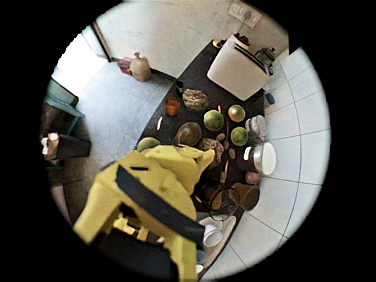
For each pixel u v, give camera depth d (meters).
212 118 0.288
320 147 0.126
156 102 1.181
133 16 0.454
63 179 0.641
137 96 1.142
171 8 0.378
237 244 0.219
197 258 0.188
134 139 1.028
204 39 0.588
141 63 0.916
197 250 0.213
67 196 0.604
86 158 0.823
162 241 0.203
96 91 1.012
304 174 0.155
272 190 0.245
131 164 0.051
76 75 0.949
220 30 0.461
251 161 0.255
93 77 1.033
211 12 0.350
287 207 0.158
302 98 0.221
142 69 0.973
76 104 0.892
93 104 0.970
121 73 1.159
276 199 0.211
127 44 0.816
